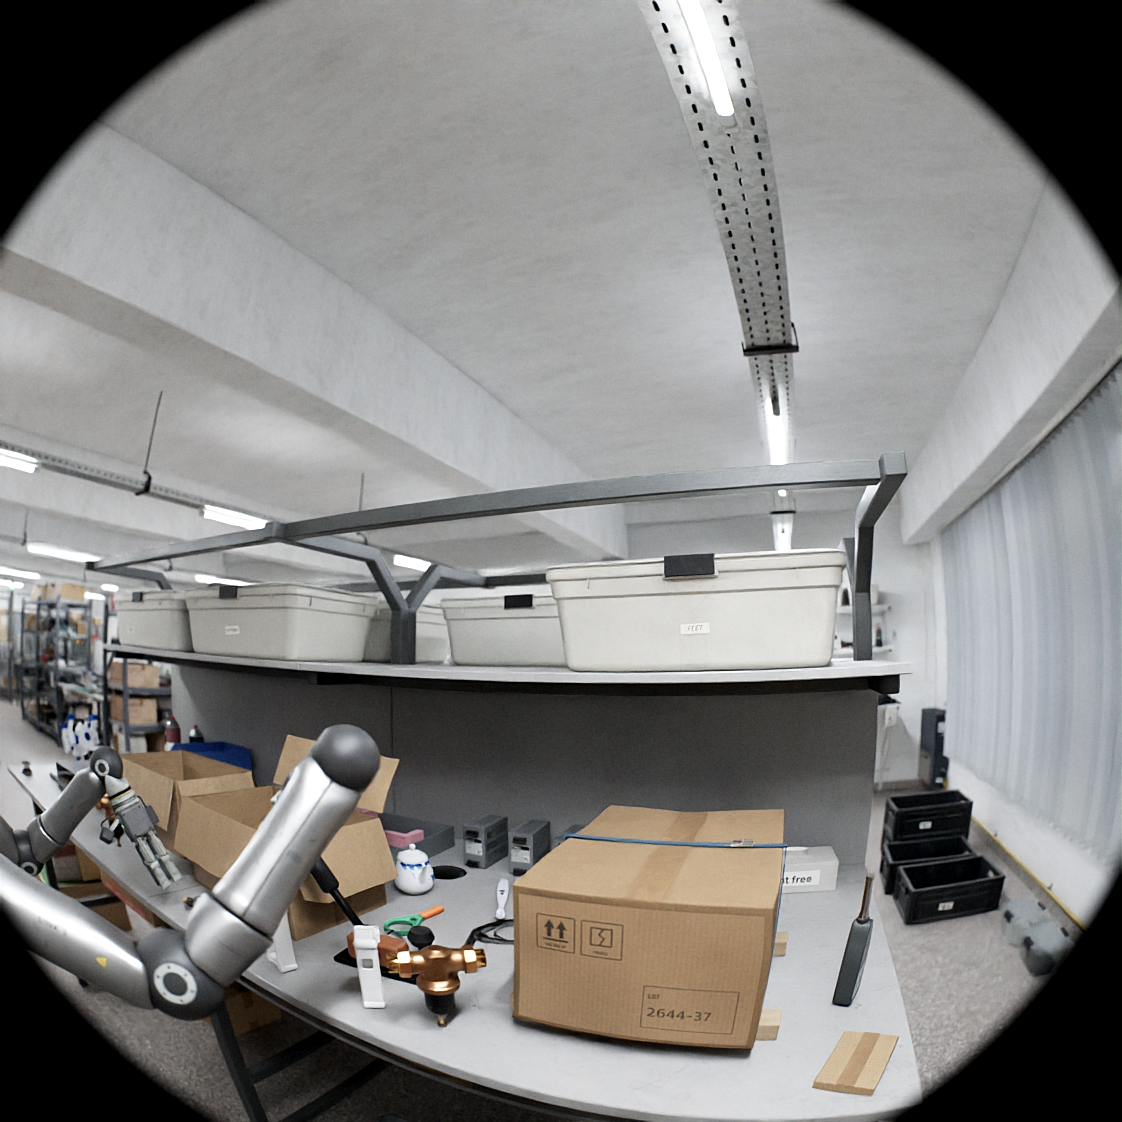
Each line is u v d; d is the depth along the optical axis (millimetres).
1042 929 1559
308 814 484
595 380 3390
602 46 1087
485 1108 1227
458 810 1532
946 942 1854
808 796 1193
